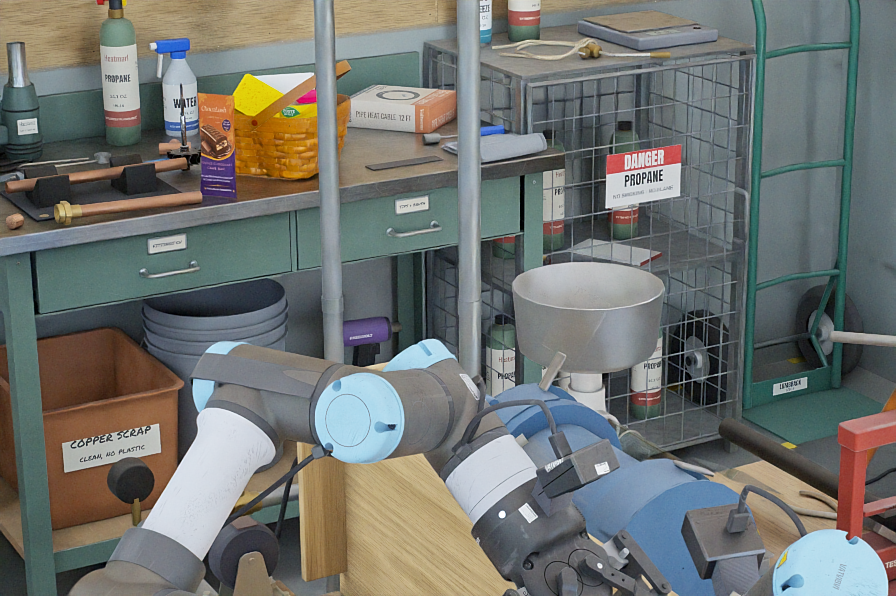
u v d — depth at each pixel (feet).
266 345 13.289
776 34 16.569
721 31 16.278
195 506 4.540
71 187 12.431
